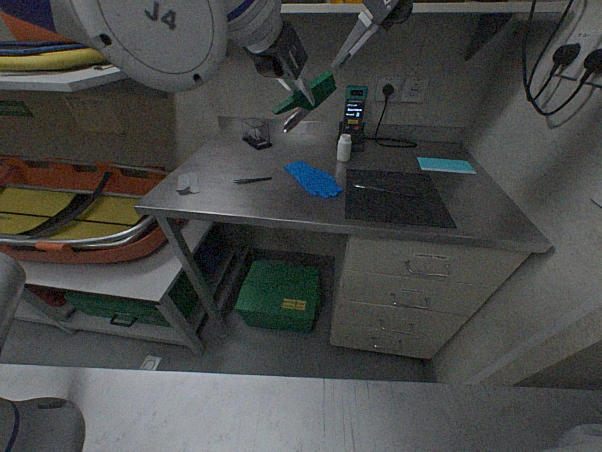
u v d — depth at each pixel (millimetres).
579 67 522
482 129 871
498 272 649
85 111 1141
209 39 185
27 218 1142
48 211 1183
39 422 361
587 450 228
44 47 698
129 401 443
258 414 428
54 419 380
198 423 419
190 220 1194
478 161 877
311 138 1021
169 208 643
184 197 682
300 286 1263
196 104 1045
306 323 1182
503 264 628
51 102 1137
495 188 719
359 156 887
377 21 388
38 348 1222
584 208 494
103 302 1119
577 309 485
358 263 707
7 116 1223
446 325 862
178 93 1025
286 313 1147
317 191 689
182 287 1180
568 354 487
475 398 446
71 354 1200
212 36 185
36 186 1273
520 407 436
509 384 628
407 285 743
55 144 1297
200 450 393
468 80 851
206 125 1102
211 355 1196
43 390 456
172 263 983
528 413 429
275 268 1354
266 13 330
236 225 1512
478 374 763
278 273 1328
